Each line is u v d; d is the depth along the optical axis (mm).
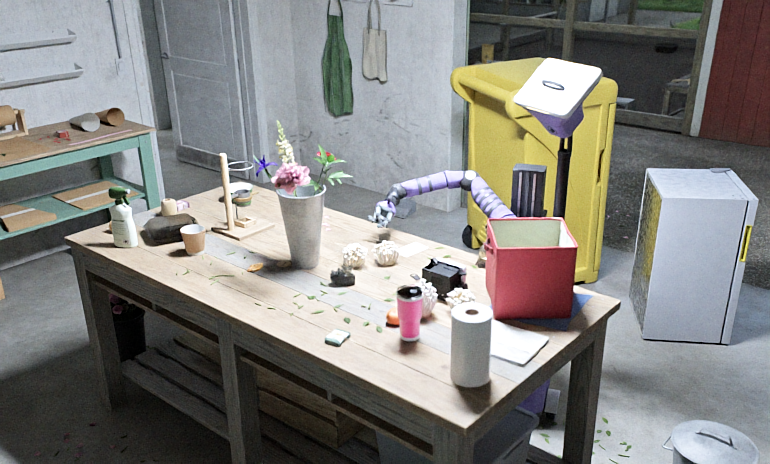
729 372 4055
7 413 3830
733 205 3960
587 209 4771
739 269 4097
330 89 6511
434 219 6051
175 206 3699
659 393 3888
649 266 4234
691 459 2978
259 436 3137
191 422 3724
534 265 2660
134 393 3955
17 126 5083
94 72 5444
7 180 5189
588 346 2902
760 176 6836
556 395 3637
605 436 3582
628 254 5400
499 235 2900
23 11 4996
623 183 6741
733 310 4197
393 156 6387
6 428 3722
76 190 5390
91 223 5726
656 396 3865
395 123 6254
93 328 3642
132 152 5826
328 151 6882
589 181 4693
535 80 3172
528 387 2529
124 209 3317
